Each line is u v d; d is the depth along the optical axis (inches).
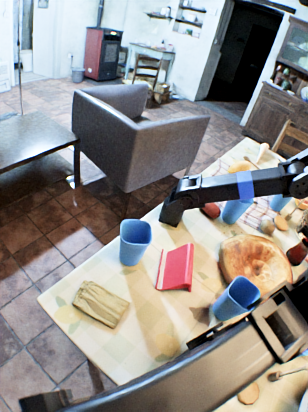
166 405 5.17
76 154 60.30
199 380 5.75
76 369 35.46
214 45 130.92
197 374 5.88
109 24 147.66
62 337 39.07
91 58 141.68
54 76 145.91
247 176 18.89
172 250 21.11
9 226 54.29
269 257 21.91
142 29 150.27
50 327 39.93
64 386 32.62
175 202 21.35
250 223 26.98
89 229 59.23
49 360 35.33
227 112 157.93
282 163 18.07
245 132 128.30
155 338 15.71
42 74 149.94
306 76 101.19
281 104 105.74
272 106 109.56
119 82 159.37
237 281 16.81
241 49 218.26
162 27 140.36
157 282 18.65
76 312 15.98
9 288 43.25
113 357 14.16
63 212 61.48
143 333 15.84
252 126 123.01
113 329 15.65
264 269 21.47
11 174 58.93
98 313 16.00
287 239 26.31
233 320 17.68
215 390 5.54
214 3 110.02
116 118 46.05
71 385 33.04
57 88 131.40
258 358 6.30
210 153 102.60
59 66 142.17
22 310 40.76
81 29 134.25
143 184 56.58
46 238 54.53
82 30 135.40
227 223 25.99
